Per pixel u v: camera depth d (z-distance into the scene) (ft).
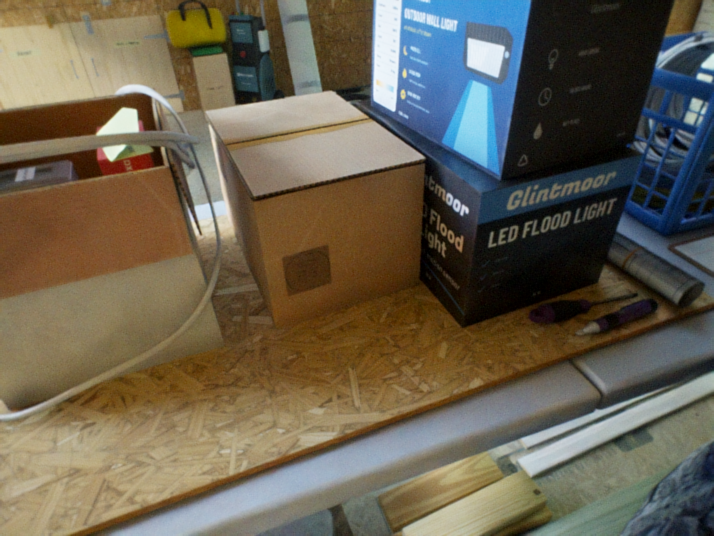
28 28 10.651
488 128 1.928
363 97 13.101
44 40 10.868
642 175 3.135
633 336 2.286
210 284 2.024
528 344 2.216
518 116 1.813
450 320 2.363
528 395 2.026
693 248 2.832
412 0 2.166
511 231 2.065
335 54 13.405
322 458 1.820
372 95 2.739
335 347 2.239
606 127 2.079
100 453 1.830
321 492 1.725
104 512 1.646
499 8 1.701
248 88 12.014
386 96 2.604
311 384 2.065
